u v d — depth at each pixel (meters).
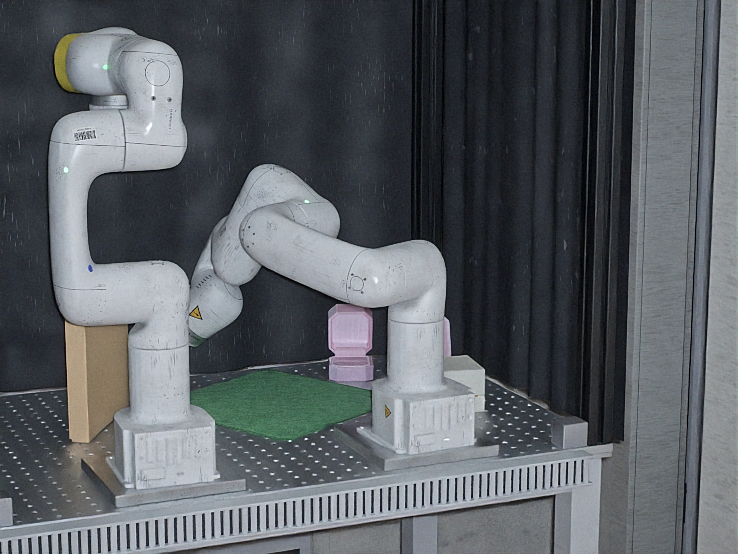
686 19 3.393
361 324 2.826
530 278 2.671
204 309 2.582
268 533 2.242
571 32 2.472
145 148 2.128
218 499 2.191
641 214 3.436
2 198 2.631
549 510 3.730
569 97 2.492
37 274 2.674
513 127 2.651
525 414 2.571
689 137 3.450
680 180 3.461
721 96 2.288
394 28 2.834
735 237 2.286
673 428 3.573
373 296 2.255
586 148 2.349
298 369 2.833
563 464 2.363
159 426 2.191
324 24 2.784
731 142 2.276
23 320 2.681
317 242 2.295
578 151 2.484
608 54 2.302
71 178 2.103
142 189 2.708
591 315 2.374
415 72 2.836
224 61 2.721
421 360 2.345
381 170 2.870
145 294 2.165
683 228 3.487
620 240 2.399
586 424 2.405
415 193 2.878
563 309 2.557
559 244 2.543
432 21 2.812
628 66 2.341
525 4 2.595
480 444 2.366
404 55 2.854
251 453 2.379
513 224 2.678
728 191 2.292
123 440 2.180
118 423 2.204
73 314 2.150
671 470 3.592
